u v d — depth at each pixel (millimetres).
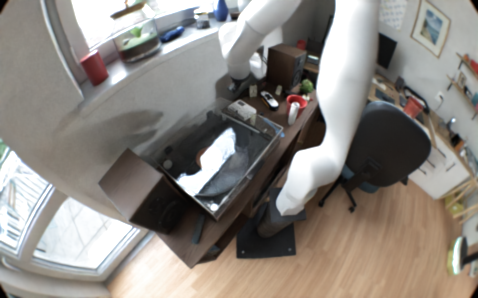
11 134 155
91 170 440
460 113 608
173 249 499
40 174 310
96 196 492
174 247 504
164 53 435
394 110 455
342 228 1116
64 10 175
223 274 978
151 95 538
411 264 730
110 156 497
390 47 908
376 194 1249
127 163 419
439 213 916
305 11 1144
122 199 354
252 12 226
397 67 1096
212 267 1009
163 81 549
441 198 944
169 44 487
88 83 394
